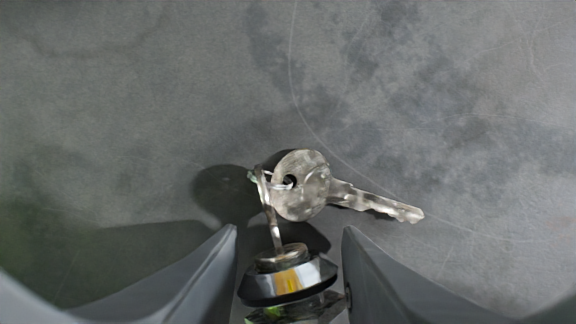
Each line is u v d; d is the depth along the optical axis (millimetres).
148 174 157
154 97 156
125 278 157
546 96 154
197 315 93
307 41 155
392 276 95
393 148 155
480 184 155
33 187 157
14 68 157
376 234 156
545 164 155
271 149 156
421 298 82
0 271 158
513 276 155
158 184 157
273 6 155
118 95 156
